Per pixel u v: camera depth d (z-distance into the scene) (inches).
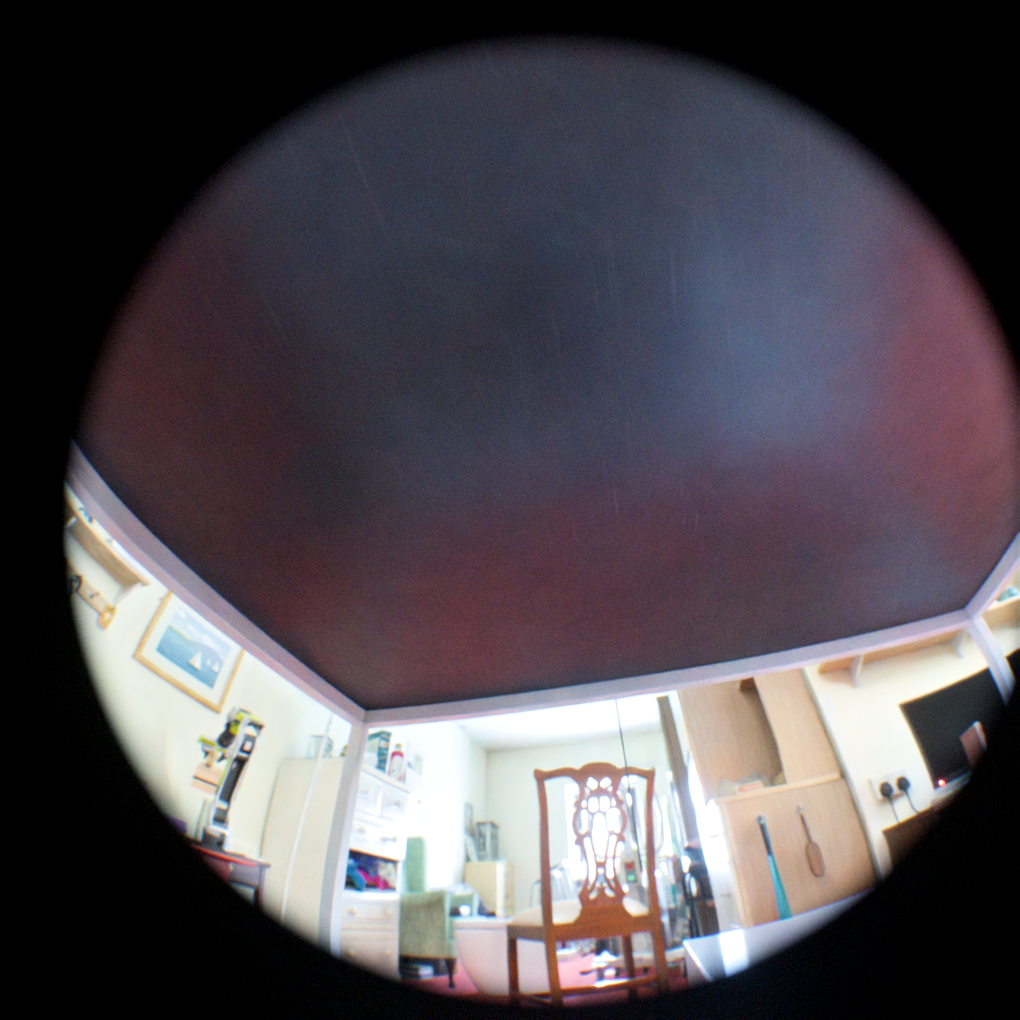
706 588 26.22
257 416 16.01
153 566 20.02
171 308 12.66
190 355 13.95
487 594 25.22
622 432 17.76
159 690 65.33
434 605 25.68
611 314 14.33
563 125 10.43
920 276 13.40
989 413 17.80
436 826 153.55
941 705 52.94
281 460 17.58
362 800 87.54
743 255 13.08
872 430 18.35
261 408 15.79
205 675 76.04
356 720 35.10
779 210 12.09
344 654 29.34
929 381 16.57
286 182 10.68
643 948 87.76
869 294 13.98
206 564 21.93
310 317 13.60
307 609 25.30
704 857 90.69
